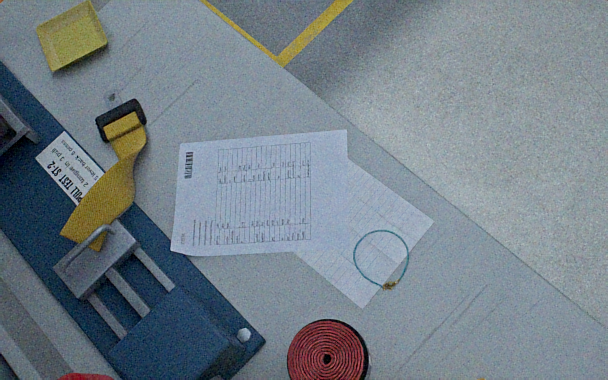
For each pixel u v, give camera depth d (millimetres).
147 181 818
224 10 1947
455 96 1710
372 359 691
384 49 1800
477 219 1581
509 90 1690
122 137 839
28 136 833
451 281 707
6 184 839
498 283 697
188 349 653
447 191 1620
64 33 923
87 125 865
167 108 853
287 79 836
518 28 1751
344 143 788
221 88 849
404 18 1826
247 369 711
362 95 1760
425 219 736
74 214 738
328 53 1828
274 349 714
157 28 904
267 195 781
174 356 653
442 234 727
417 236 731
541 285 688
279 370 704
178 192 804
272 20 1903
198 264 766
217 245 769
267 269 748
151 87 869
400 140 1693
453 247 720
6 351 672
